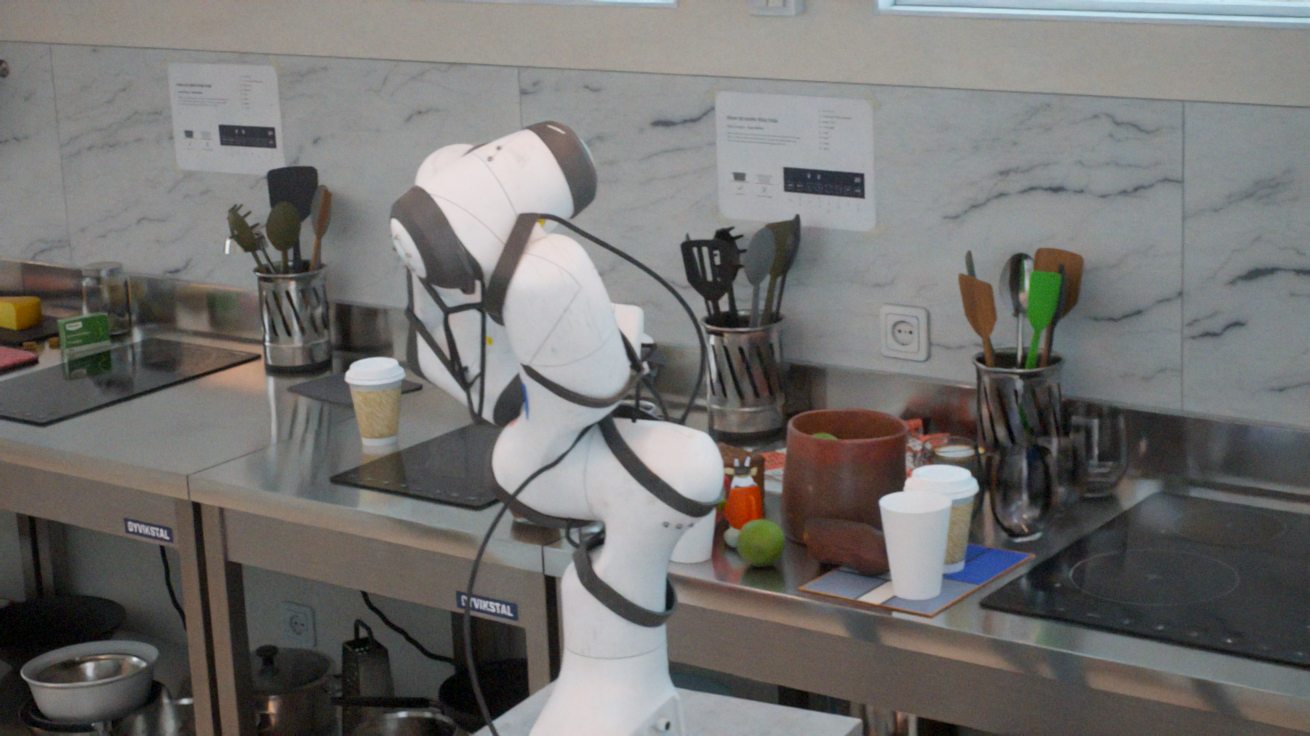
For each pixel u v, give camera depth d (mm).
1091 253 3521
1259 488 3417
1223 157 3367
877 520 3261
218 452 3863
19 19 4842
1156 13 3436
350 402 4113
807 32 3740
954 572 3147
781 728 2731
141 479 3812
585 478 2535
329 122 4378
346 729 4391
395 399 3844
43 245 4936
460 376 2726
